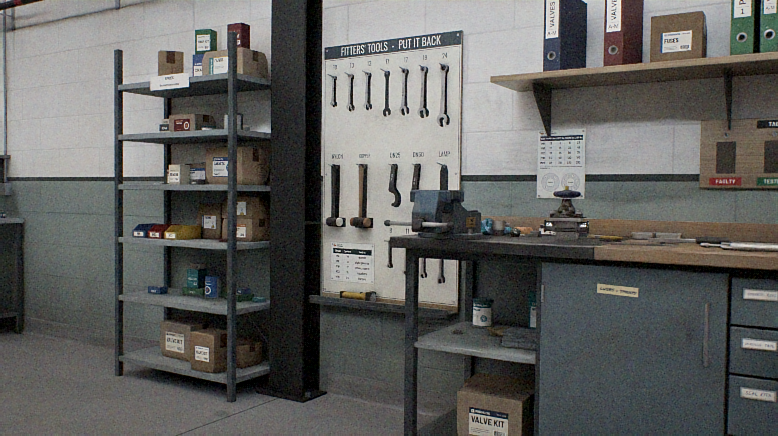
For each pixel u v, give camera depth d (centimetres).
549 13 270.3
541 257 241.9
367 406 349.0
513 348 261.7
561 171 299.2
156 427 314.5
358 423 323.1
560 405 237.4
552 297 238.0
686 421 216.1
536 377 243.9
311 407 346.3
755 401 205.9
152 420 324.1
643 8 279.0
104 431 308.6
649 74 260.6
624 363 225.7
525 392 267.1
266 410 340.8
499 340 275.7
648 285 221.2
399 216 341.0
